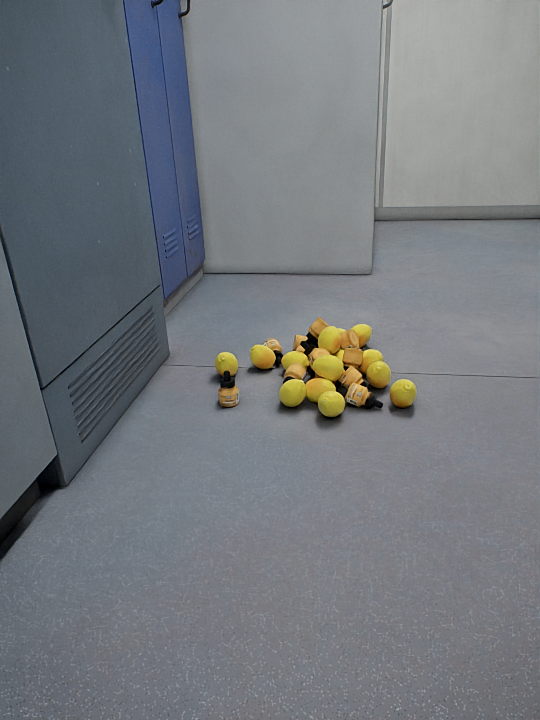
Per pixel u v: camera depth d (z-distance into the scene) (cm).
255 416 127.5
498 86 281.2
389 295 200.2
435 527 92.4
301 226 220.6
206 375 147.9
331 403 120.8
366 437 117.6
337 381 136.0
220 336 172.2
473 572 83.4
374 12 184.3
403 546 88.8
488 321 173.6
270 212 220.1
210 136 210.9
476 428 118.9
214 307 196.9
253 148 210.2
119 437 121.9
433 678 68.6
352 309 188.8
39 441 93.1
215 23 193.5
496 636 73.5
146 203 139.2
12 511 96.0
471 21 270.8
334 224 218.0
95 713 66.5
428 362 149.1
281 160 210.5
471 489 100.8
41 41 92.8
